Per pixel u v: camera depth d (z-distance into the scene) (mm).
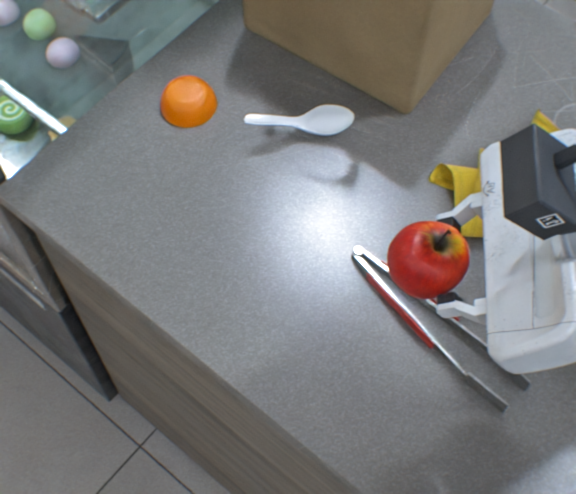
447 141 1025
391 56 979
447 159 1012
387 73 1007
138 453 1747
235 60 1092
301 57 1089
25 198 986
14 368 1842
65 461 1740
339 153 1017
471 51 1098
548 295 618
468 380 860
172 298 920
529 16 1129
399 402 860
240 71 1082
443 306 673
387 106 1053
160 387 1300
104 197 986
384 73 1010
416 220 969
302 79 1075
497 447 836
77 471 1729
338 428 847
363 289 925
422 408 857
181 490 1709
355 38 995
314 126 1031
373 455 833
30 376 1833
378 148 1020
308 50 1071
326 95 1062
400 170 1004
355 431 845
